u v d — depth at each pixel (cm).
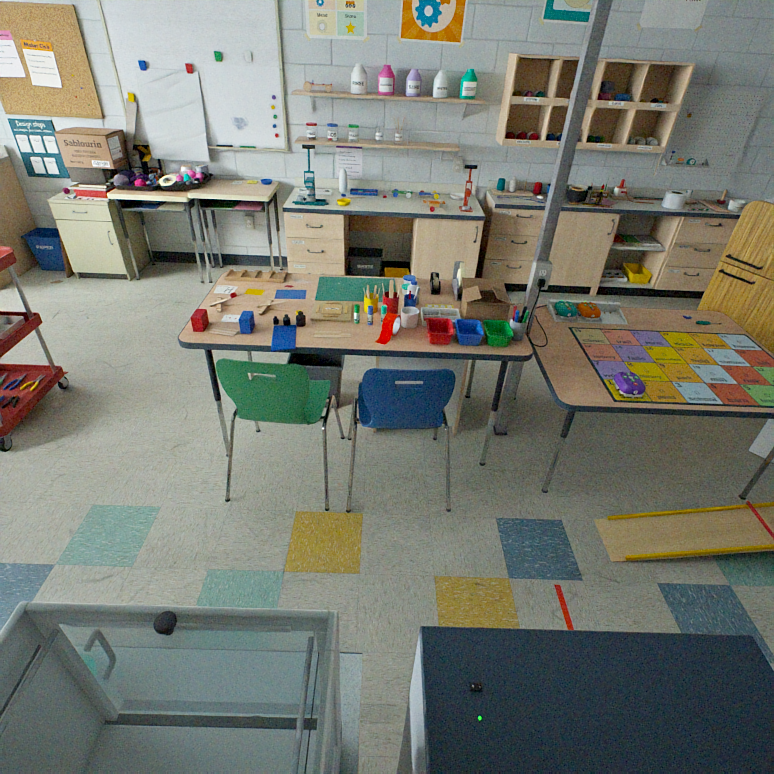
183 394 286.1
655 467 252.5
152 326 348.8
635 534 213.8
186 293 394.0
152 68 356.0
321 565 198.1
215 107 370.4
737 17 337.5
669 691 73.7
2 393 262.7
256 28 341.7
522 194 391.2
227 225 424.6
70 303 372.0
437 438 263.8
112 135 364.0
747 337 245.9
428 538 210.9
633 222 417.3
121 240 391.3
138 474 233.9
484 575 197.5
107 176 379.4
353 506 223.5
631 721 70.2
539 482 240.5
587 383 207.0
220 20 339.2
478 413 283.0
